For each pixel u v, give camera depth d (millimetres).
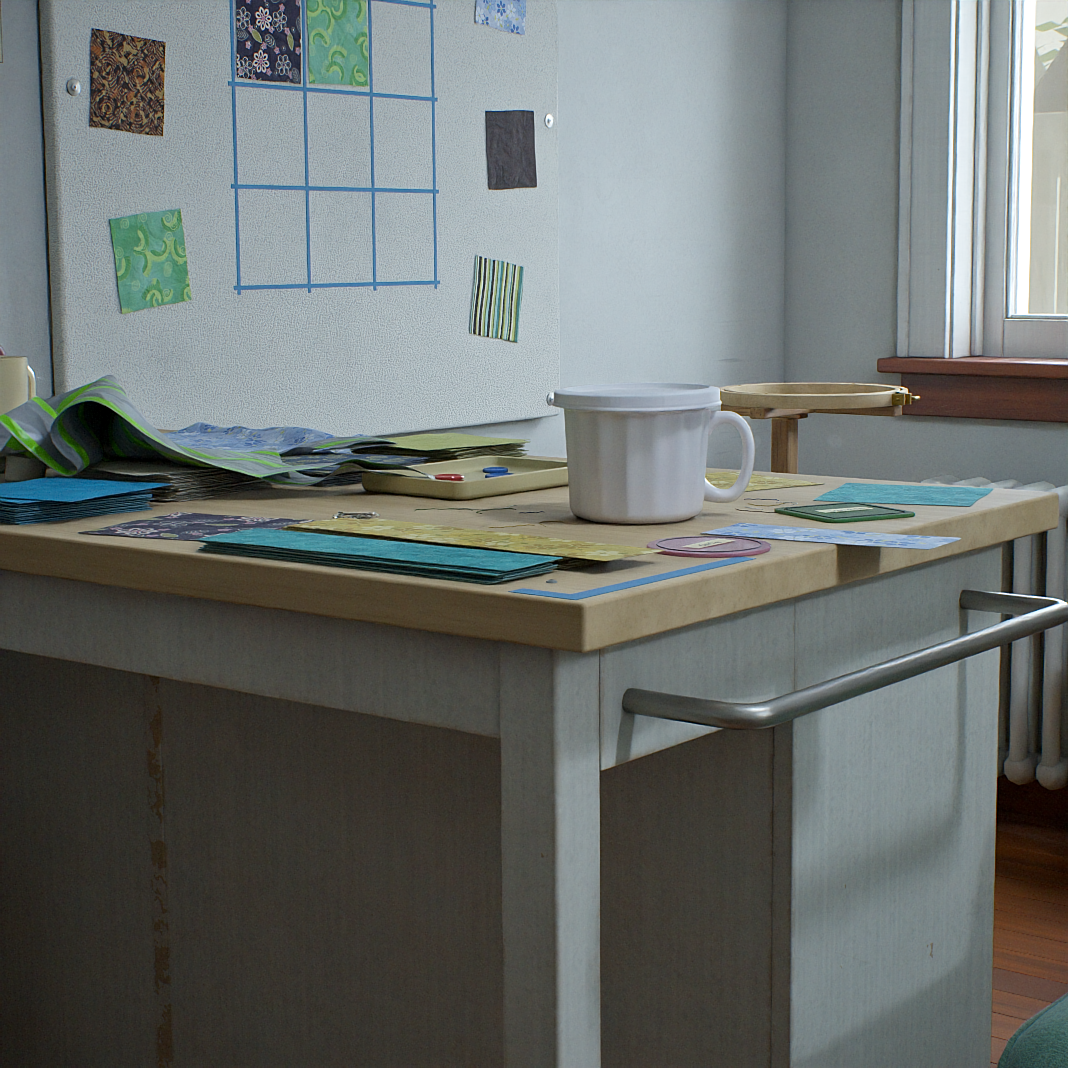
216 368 2849
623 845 1557
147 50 2707
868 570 1433
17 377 2167
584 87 3509
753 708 1233
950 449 3883
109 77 2661
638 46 3622
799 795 1461
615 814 1559
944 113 3793
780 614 1422
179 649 1445
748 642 1391
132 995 1943
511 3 3287
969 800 1680
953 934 1676
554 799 1235
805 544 1396
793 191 4031
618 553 1302
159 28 2722
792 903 1467
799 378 4070
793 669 1441
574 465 1518
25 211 2613
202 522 1530
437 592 1241
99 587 1492
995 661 1698
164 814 1885
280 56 2897
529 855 1252
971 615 1657
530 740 1241
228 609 1409
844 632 1495
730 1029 1514
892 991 1598
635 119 3632
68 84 2610
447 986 1687
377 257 3089
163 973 1908
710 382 3886
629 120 3618
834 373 4019
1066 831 3740
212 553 1377
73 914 1985
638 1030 1568
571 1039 1265
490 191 3285
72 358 2651
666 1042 1553
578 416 1501
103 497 1587
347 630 1341
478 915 1657
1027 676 3656
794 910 1469
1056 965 3045
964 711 1660
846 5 3914
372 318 3090
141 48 2698
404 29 3097
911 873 1608
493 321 3313
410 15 3105
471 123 3235
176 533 1472
